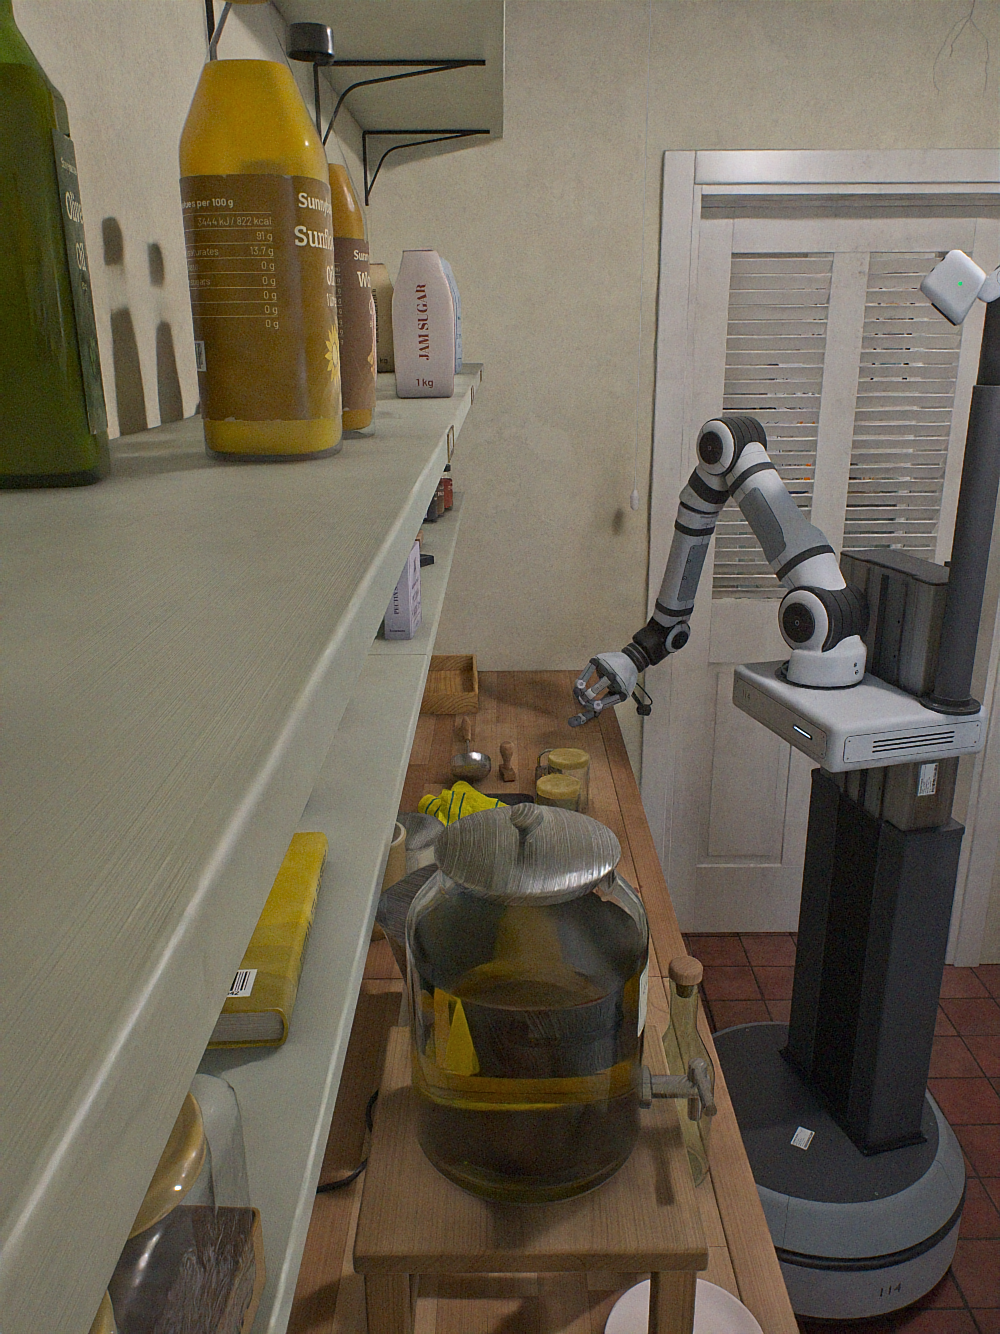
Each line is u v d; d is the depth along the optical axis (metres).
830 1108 2.049
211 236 0.588
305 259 0.598
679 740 2.926
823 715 1.600
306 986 0.625
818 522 2.737
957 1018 2.739
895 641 1.725
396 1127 0.802
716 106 2.290
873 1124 1.934
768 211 2.503
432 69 1.626
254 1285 0.413
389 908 1.232
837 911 1.969
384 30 1.460
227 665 0.247
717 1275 0.963
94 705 0.221
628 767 2.078
